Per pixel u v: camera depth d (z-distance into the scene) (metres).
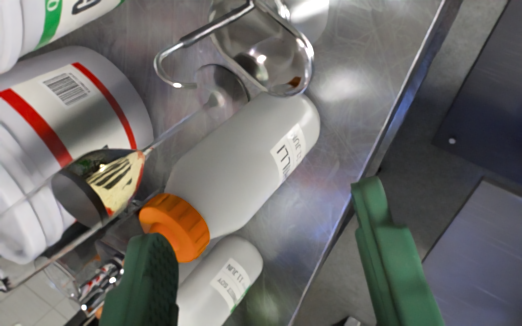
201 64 0.434
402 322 0.114
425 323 0.112
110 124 0.480
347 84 0.355
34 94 0.434
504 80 1.119
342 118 0.377
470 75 1.158
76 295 0.473
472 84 1.169
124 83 0.506
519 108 1.137
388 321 0.116
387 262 0.127
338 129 0.386
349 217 1.309
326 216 0.459
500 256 0.522
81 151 0.449
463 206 0.512
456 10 0.919
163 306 0.166
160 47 0.453
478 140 1.247
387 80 0.334
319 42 0.348
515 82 1.108
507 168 1.246
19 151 0.397
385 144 1.205
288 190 0.469
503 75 1.114
